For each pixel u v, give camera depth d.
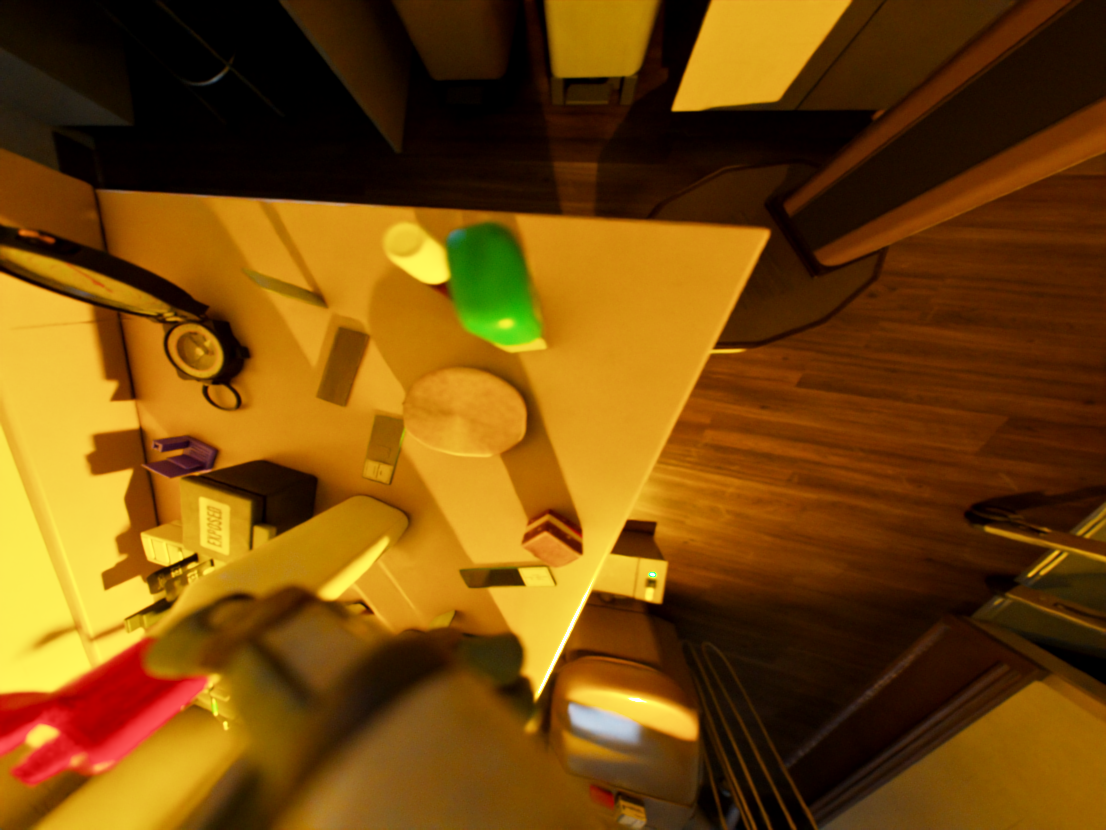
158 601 0.232
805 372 0.830
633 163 0.777
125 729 0.075
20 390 0.163
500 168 0.844
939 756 0.876
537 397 0.146
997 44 0.271
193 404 0.198
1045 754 0.723
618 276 0.123
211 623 0.053
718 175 0.559
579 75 0.687
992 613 0.905
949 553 0.885
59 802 0.255
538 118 0.792
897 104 0.348
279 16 0.850
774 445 0.901
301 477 0.185
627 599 1.107
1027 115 0.281
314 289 0.154
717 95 0.600
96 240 0.170
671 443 0.965
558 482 0.157
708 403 0.907
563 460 0.152
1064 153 0.280
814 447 0.879
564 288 0.129
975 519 0.814
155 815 0.229
